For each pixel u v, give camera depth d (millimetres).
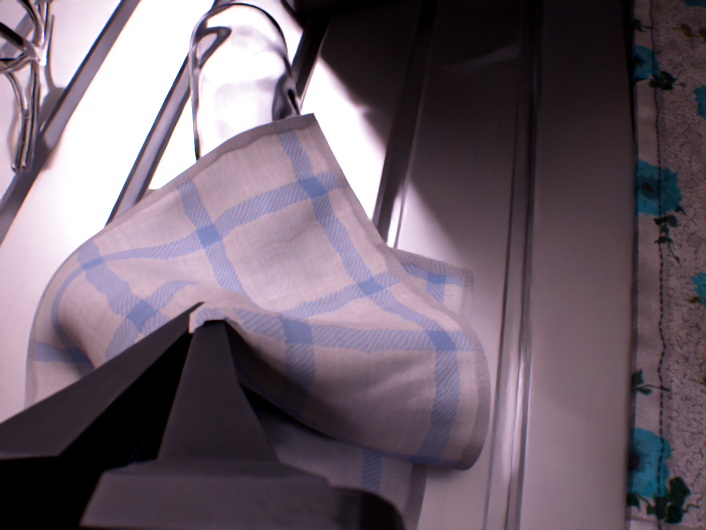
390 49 248
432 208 207
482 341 182
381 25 256
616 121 226
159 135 234
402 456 144
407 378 131
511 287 204
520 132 239
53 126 235
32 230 205
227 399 85
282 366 119
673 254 191
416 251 198
